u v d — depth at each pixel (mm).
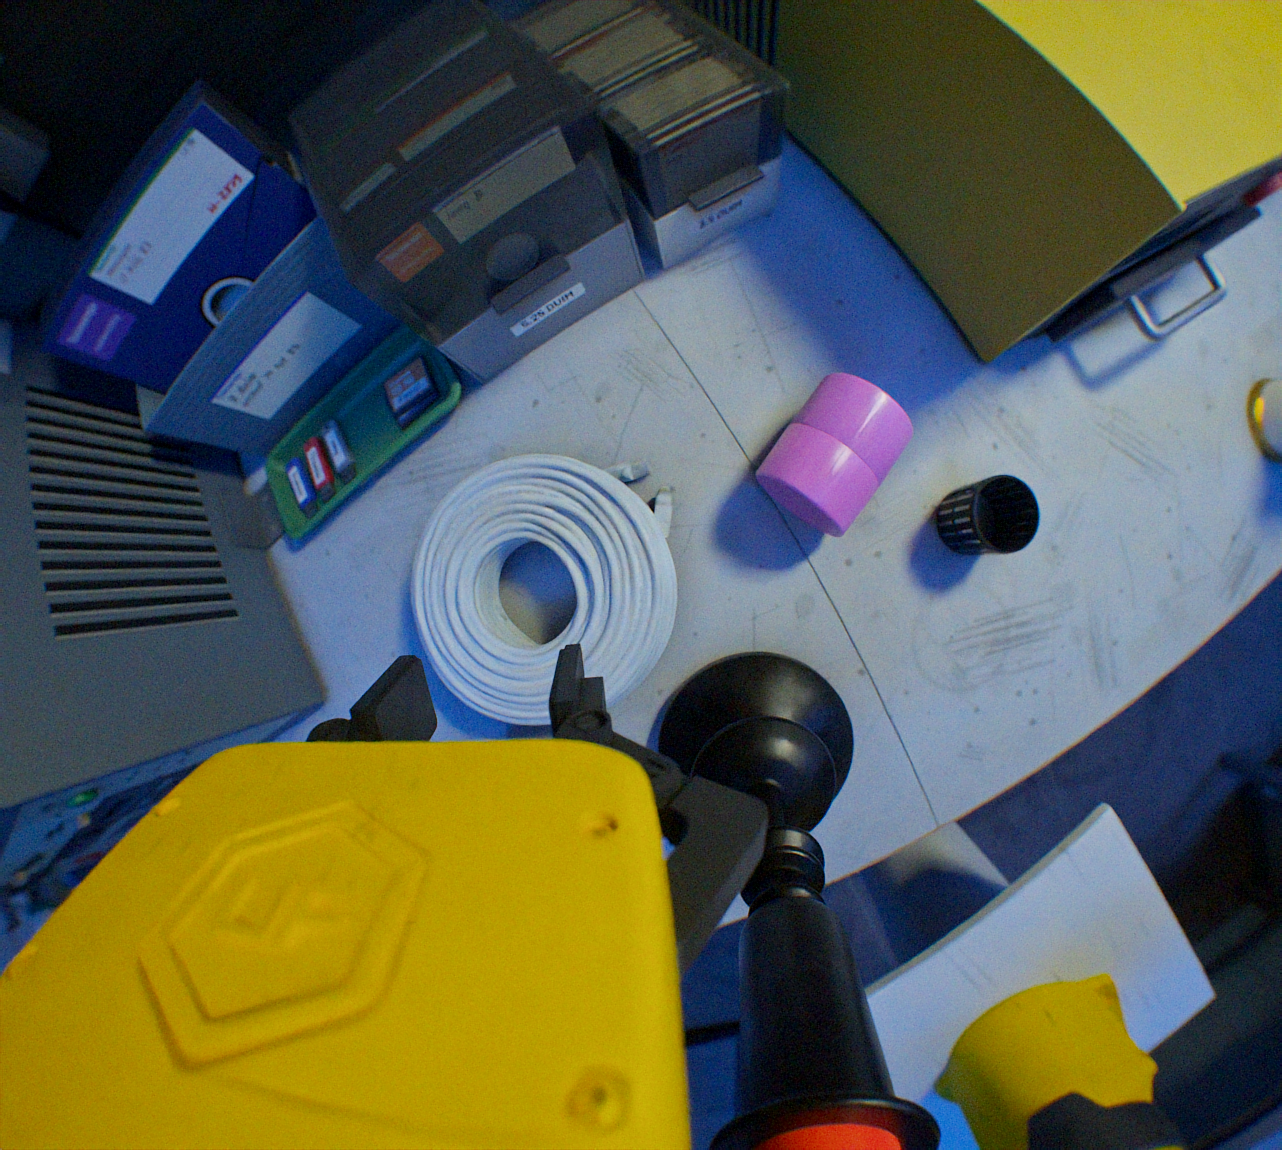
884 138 191
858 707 278
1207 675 757
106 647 201
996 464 251
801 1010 80
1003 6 88
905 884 426
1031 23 87
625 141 196
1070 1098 150
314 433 347
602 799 66
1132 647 233
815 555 280
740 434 286
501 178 184
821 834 286
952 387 255
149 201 153
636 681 267
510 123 168
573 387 307
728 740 231
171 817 57
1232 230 130
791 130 252
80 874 421
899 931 391
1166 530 222
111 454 244
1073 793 858
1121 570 233
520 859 55
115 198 146
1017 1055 200
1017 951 238
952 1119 247
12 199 126
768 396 281
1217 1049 446
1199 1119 356
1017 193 145
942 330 253
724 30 219
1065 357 234
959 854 419
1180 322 167
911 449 264
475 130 171
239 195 185
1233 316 191
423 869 53
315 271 232
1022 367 242
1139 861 216
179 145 139
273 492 342
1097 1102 137
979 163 151
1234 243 181
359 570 350
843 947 101
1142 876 215
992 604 257
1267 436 185
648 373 296
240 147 161
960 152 156
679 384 292
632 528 246
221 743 273
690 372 291
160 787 278
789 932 106
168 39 134
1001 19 90
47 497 189
